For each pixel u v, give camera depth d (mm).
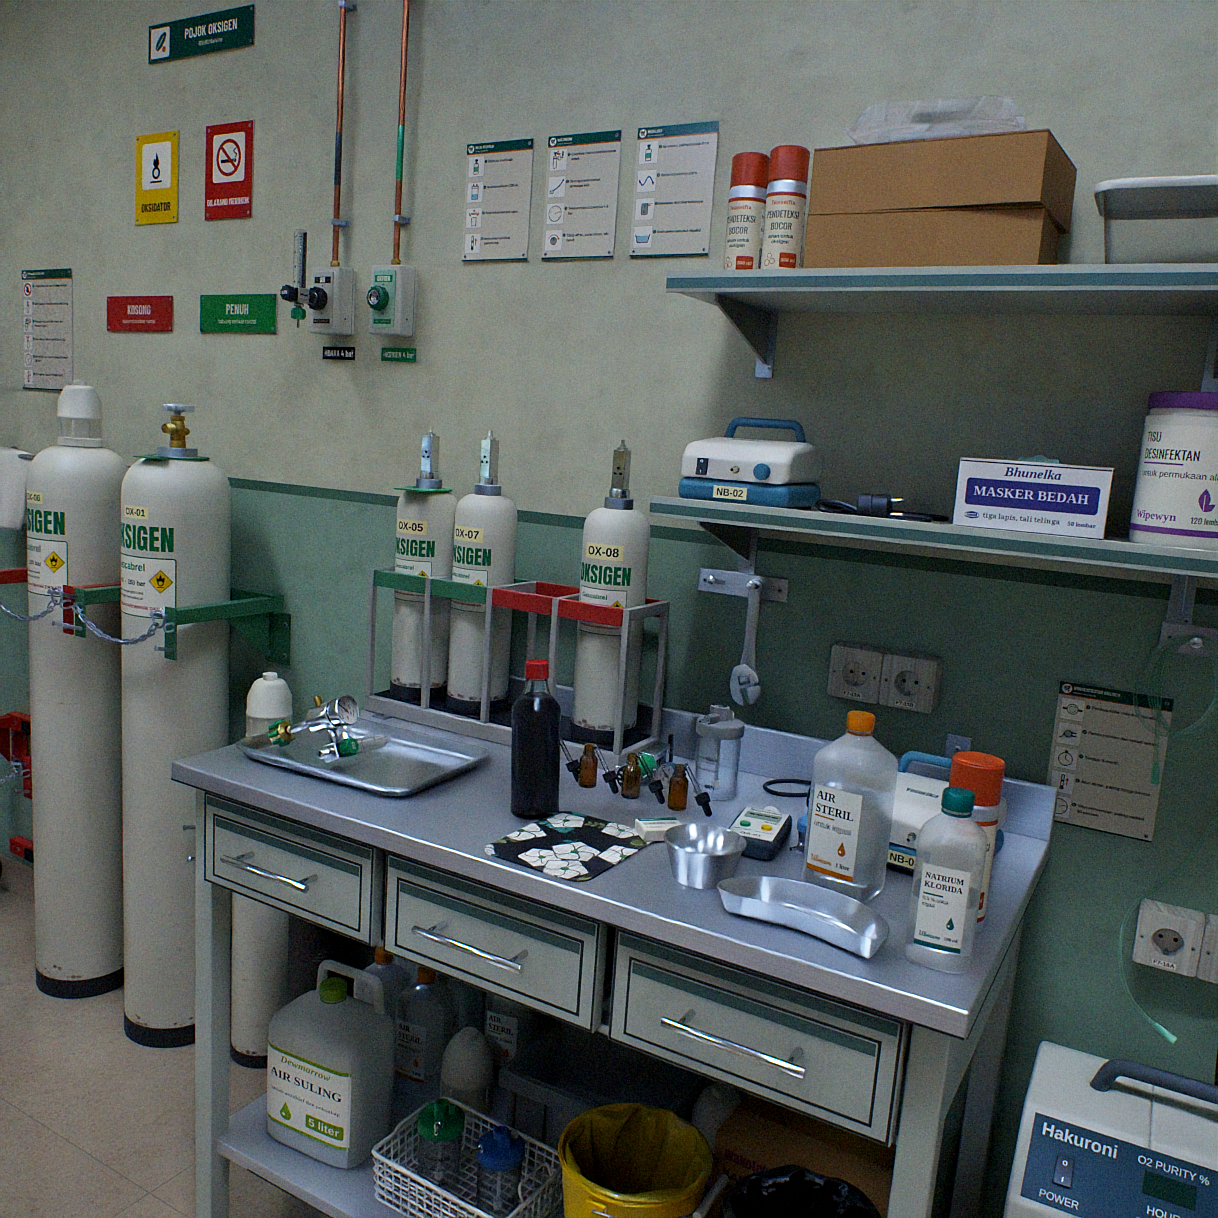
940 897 1117
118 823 2481
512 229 1924
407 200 2043
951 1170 1691
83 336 2584
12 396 2757
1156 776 1461
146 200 2415
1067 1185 1263
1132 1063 1350
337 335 2156
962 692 1608
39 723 2386
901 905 1290
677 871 1307
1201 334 1402
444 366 2038
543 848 1388
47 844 2423
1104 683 1506
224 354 2340
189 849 2263
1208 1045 1483
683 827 1367
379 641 2193
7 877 2991
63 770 2390
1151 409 1323
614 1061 1898
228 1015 1731
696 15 1711
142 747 2210
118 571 2392
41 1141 1990
